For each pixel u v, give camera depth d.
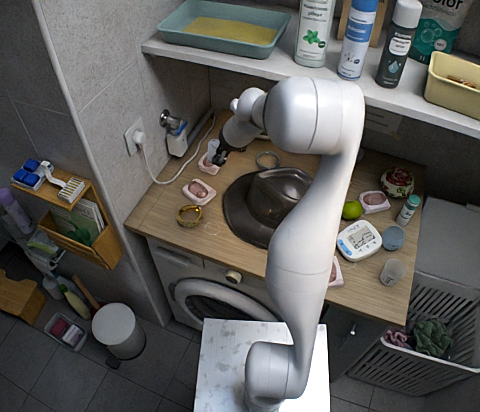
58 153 0.949
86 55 0.765
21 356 1.721
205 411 0.816
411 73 0.864
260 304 1.311
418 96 0.804
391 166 1.303
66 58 0.713
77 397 1.615
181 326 1.853
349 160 0.435
